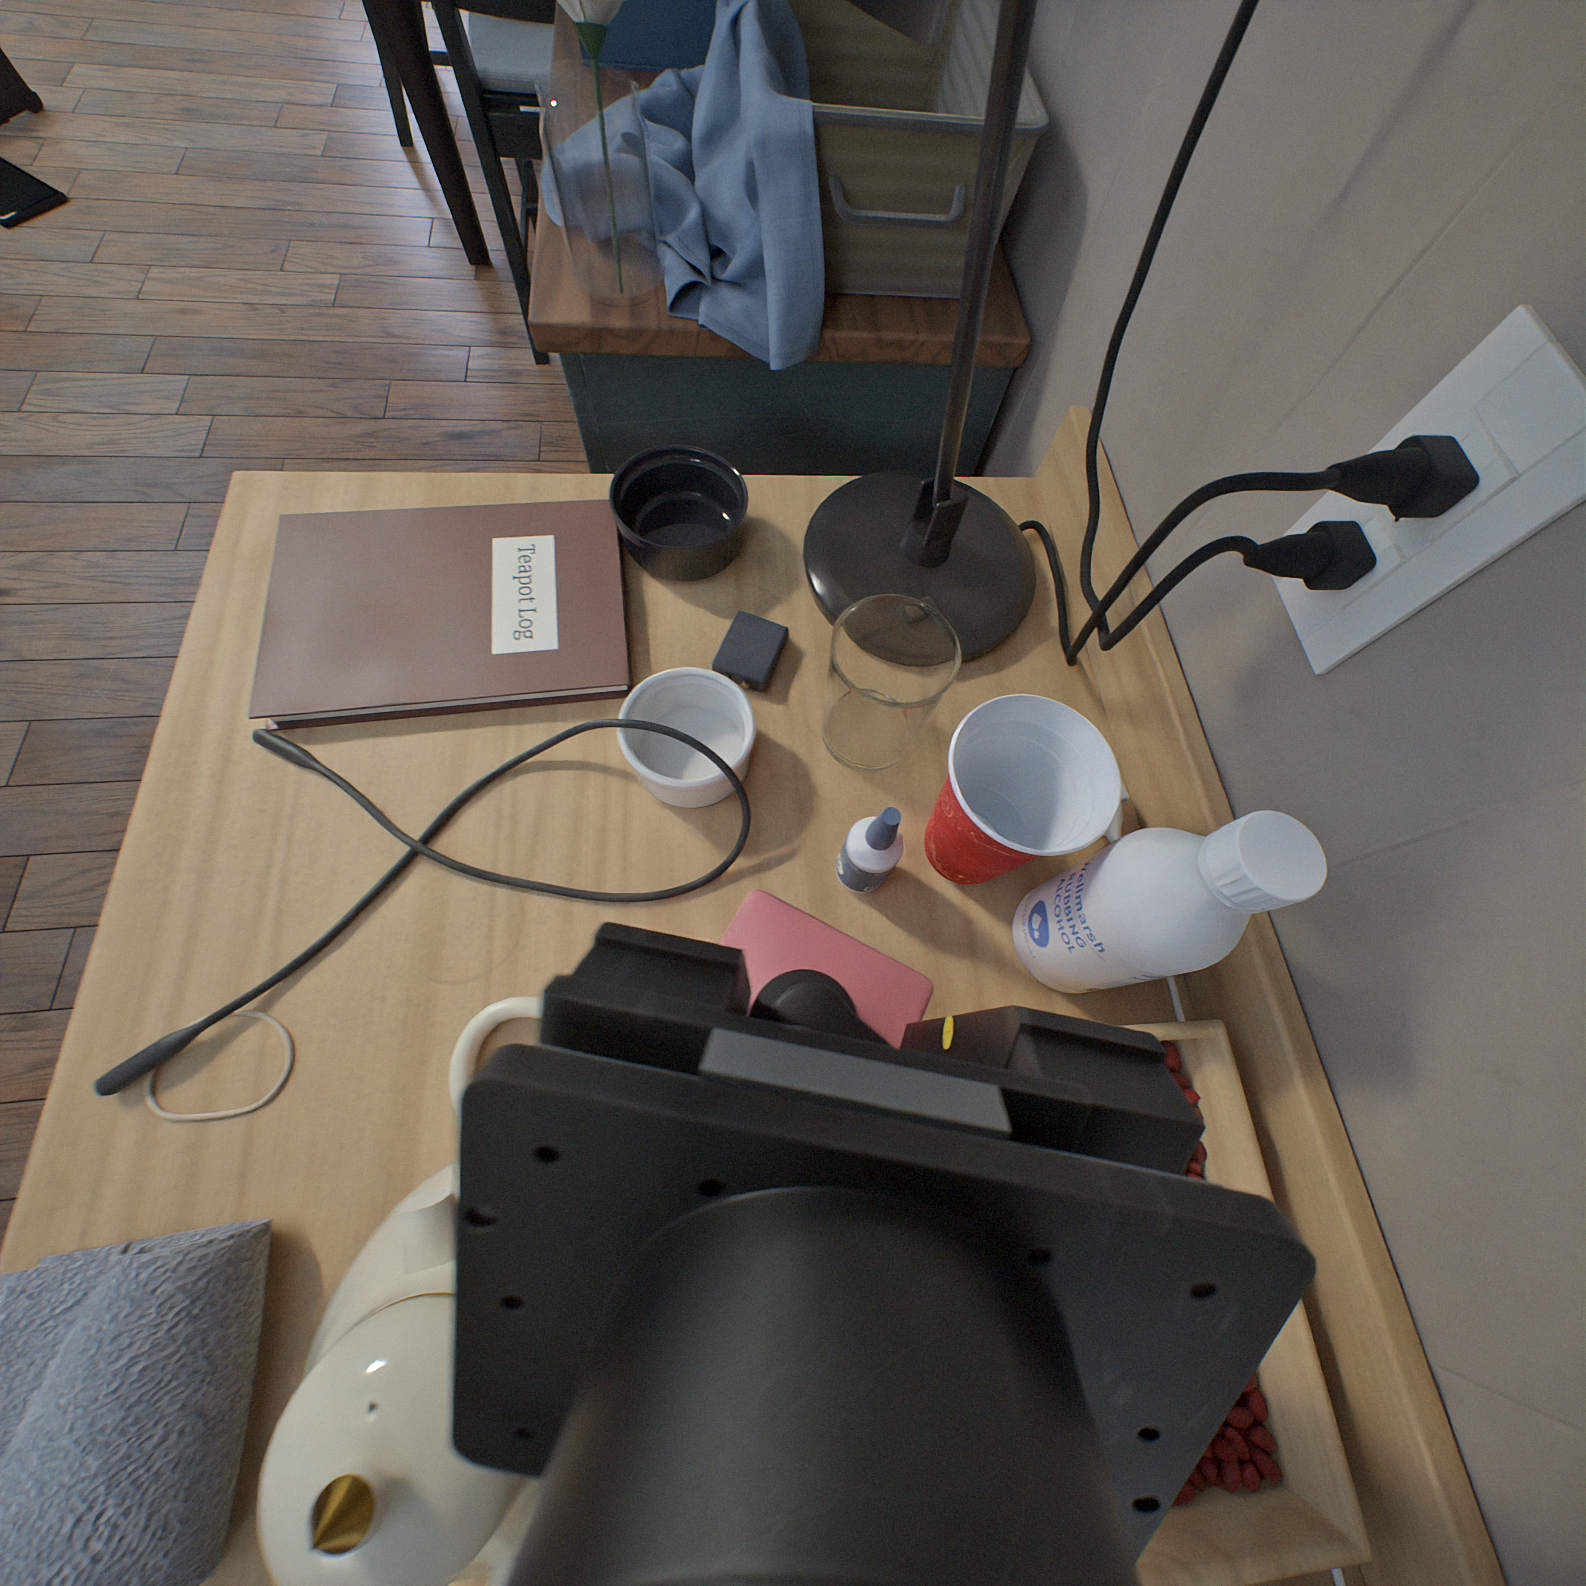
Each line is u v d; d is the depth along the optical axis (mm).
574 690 394
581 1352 86
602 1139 74
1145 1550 248
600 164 449
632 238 506
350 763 370
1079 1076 99
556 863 360
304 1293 281
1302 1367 267
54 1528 218
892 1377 57
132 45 1875
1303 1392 267
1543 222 207
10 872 1032
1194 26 345
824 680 421
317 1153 300
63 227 1575
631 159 453
